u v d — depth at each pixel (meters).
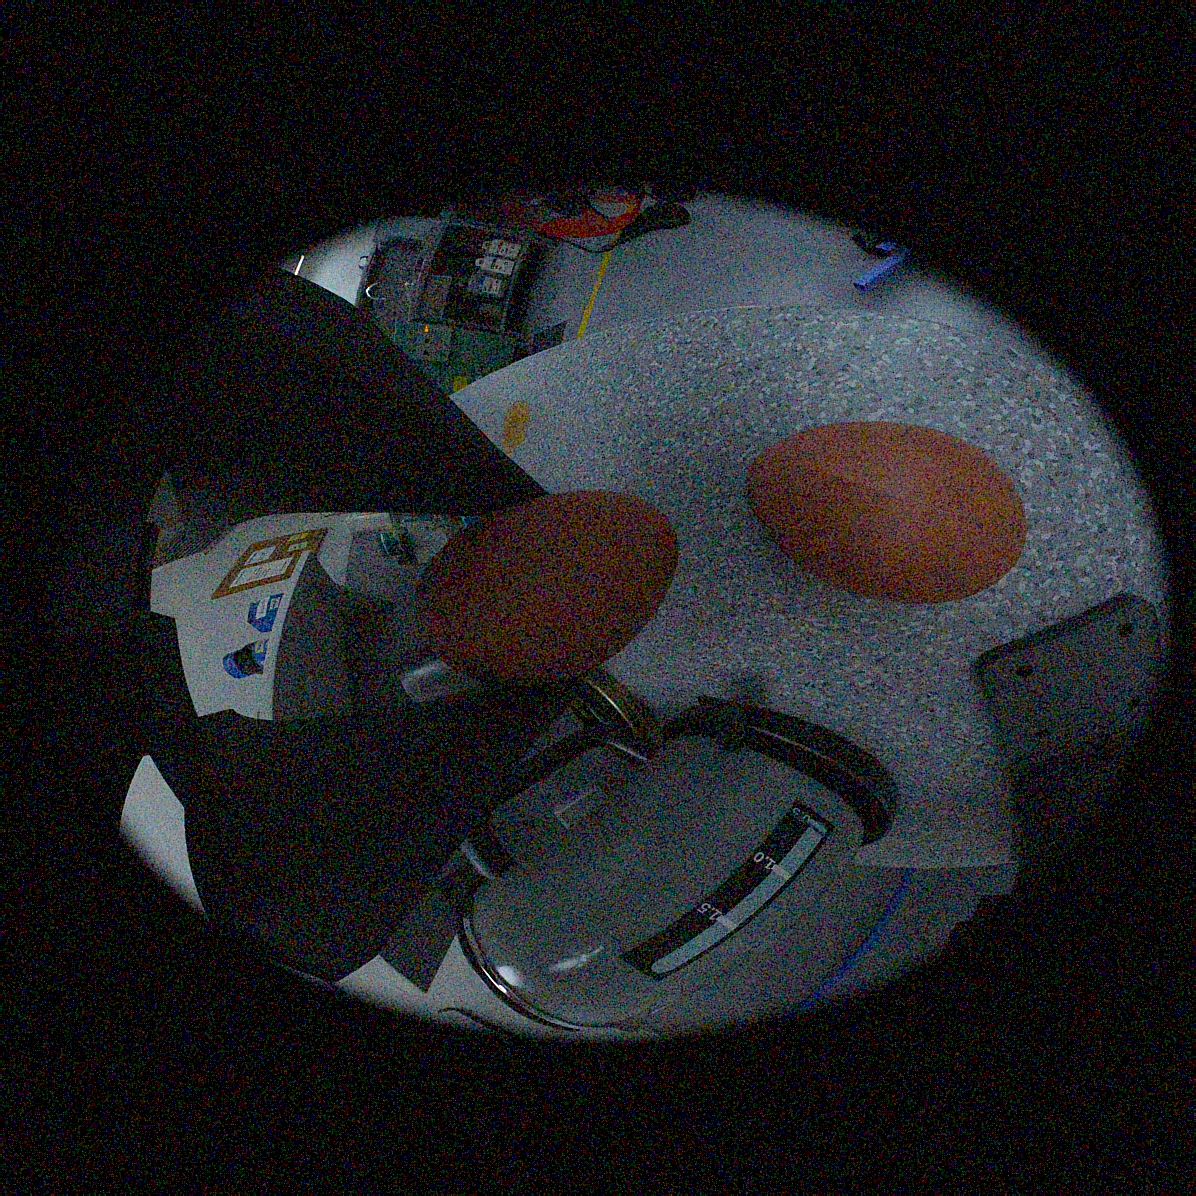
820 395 0.052
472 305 0.770
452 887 0.155
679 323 0.060
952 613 0.052
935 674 0.059
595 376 0.113
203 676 0.230
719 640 0.141
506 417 0.215
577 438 0.154
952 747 0.052
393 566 0.678
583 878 0.061
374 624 0.489
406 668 0.164
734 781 0.094
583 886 0.056
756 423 0.075
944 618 0.054
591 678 0.268
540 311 0.811
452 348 0.892
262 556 0.548
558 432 0.166
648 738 0.232
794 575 0.095
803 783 0.083
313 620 0.331
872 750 0.083
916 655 0.065
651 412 0.104
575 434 0.154
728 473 0.096
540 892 0.055
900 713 0.072
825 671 0.097
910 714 0.068
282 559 0.564
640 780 0.122
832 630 0.090
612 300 0.535
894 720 0.074
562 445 0.170
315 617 0.341
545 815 0.277
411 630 0.503
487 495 0.050
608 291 0.496
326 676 0.301
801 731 0.104
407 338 0.678
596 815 0.104
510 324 1.060
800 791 0.080
